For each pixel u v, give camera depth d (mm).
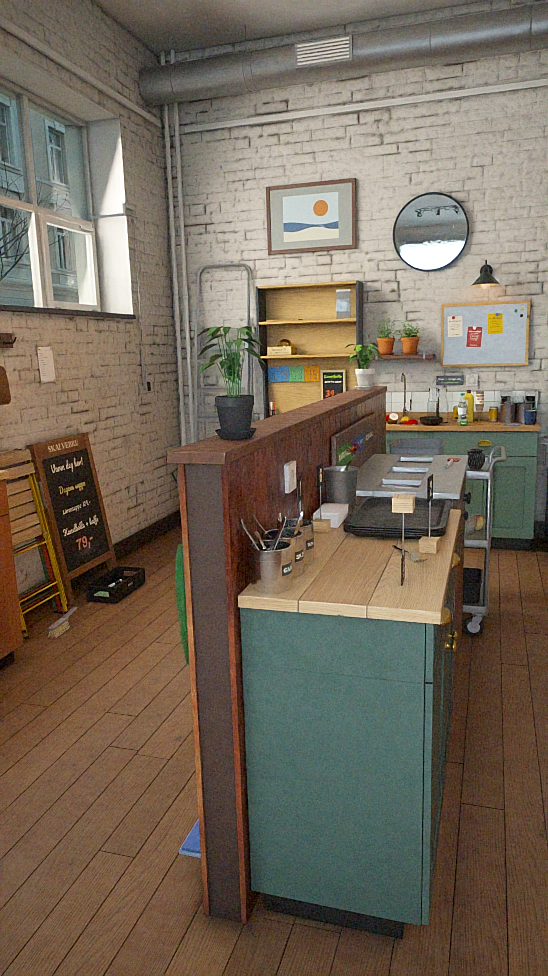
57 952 1754
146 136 5303
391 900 1712
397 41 4606
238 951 1741
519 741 2619
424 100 4935
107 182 5039
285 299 5516
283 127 5281
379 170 5139
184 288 5686
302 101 5204
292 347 5447
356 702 1633
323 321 5277
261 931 1799
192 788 2397
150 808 2299
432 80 4927
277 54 4848
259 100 5294
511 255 4994
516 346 5089
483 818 2202
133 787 2412
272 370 5644
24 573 4060
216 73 4992
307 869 1766
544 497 5256
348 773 1677
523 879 1946
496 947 1731
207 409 5920
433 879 1820
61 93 4424
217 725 1730
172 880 1982
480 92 4822
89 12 4534
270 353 5470
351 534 2165
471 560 4819
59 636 3732
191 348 5860
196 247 5667
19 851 2117
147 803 2325
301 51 4777
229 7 4708
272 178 5385
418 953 1721
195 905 1890
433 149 5012
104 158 5009
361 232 5265
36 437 4134
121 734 2750
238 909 1824
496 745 2598
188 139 5506
